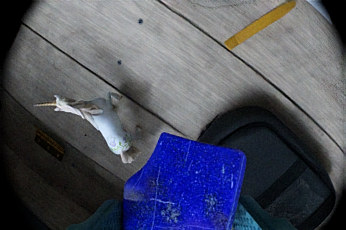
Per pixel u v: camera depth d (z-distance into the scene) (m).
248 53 0.236
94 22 0.243
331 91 0.236
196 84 0.255
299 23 0.216
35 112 0.294
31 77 0.276
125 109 0.276
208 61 0.244
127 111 0.276
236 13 0.223
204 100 0.260
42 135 0.299
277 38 0.226
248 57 0.237
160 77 0.257
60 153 0.310
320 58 0.225
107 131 0.209
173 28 0.236
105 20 0.241
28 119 0.301
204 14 0.227
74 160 0.314
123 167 0.306
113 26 0.242
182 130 0.276
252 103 0.254
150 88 0.263
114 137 0.210
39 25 0.250
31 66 0.271
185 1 0.225
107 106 0.215
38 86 0.280
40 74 0.273
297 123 0.255
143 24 0.238
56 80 0.273
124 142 0.215
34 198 0.286
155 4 0.230
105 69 0.261
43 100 0.286
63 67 0.266
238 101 0.256
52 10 0.242
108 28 0.244
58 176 0.330
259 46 0.232
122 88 0.267
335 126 0.249
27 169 0.323
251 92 0.250
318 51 0.223
